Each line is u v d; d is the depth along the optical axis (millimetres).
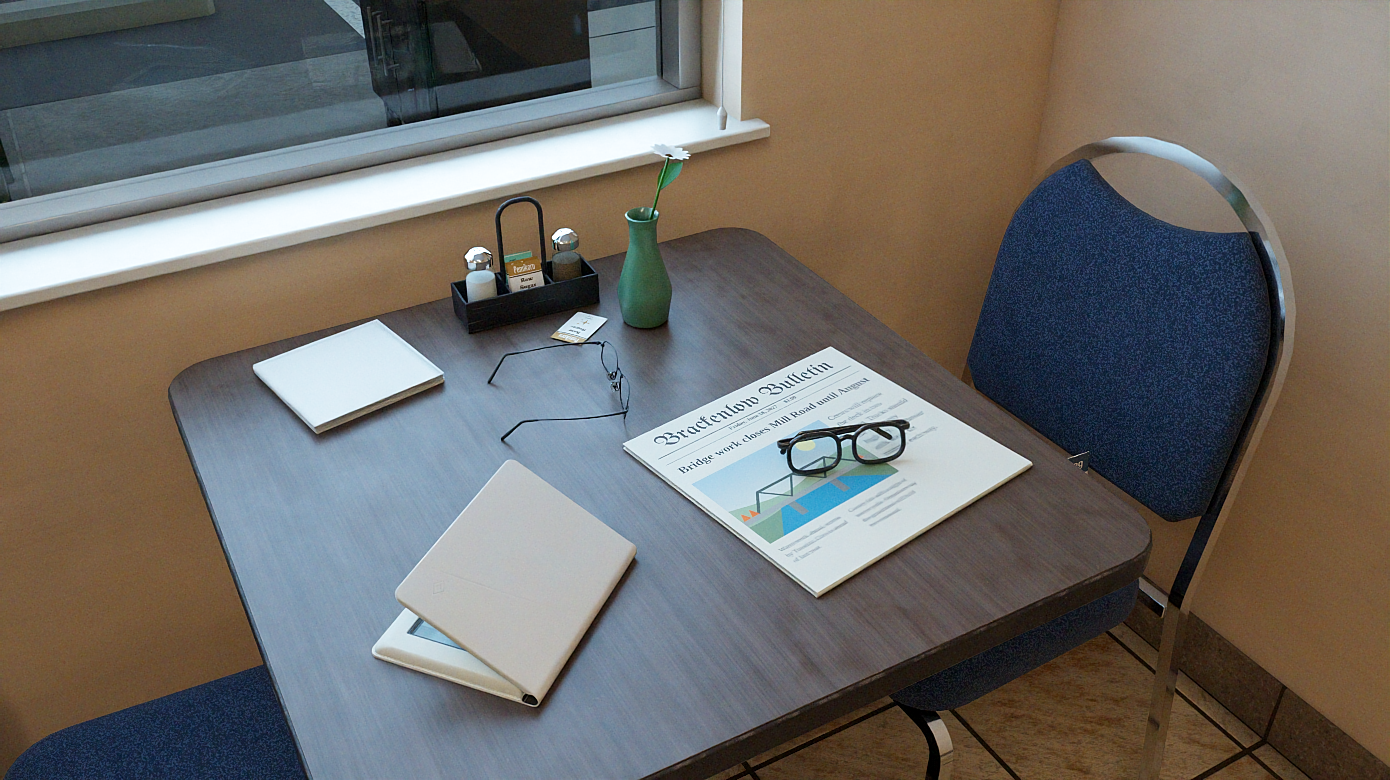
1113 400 1522
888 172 1832
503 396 1325
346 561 1107
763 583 1079
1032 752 1860
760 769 1838
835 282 1888
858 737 1887
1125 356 1498
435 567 989
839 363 1363
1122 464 1523
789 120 1697
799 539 1118
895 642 1019
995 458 1216
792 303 1486
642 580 1083
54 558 1479
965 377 1777
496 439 1260
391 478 1208
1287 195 1585
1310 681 1772
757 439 1246
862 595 1065
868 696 996
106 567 1518
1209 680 1939
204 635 1637
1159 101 1724
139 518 1508
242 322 1450
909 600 1060
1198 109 1670
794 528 1131
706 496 1171
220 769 1263
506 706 965
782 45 1632
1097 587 1091
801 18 1626
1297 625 1764
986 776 1824
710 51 1677
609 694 974
